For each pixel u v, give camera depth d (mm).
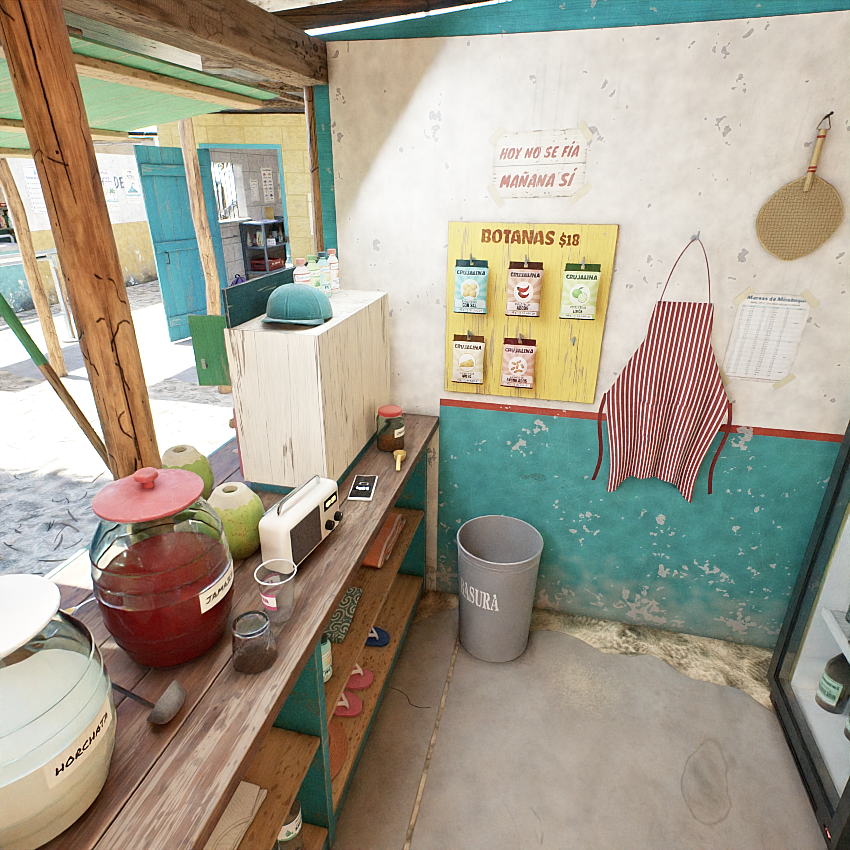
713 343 2033
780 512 2212
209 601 1134
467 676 2294
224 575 1164
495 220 2043
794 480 2153
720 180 1843
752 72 1724
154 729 1048
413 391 2376
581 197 1951
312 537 1479
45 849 873
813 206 1800
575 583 2552
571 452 2315
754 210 1853
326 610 1326
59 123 1039
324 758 1568
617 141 1866
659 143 1842
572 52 1804
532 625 2553
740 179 1830
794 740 1906
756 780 1932
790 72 1706
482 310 2103
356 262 2220
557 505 2423
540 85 1856
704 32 1715
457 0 1859
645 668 2344
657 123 1823
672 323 1995
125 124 2040
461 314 2184
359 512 1708
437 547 2653
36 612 806
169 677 1153
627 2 1732
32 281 5204
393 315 2268
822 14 1644
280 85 5124
